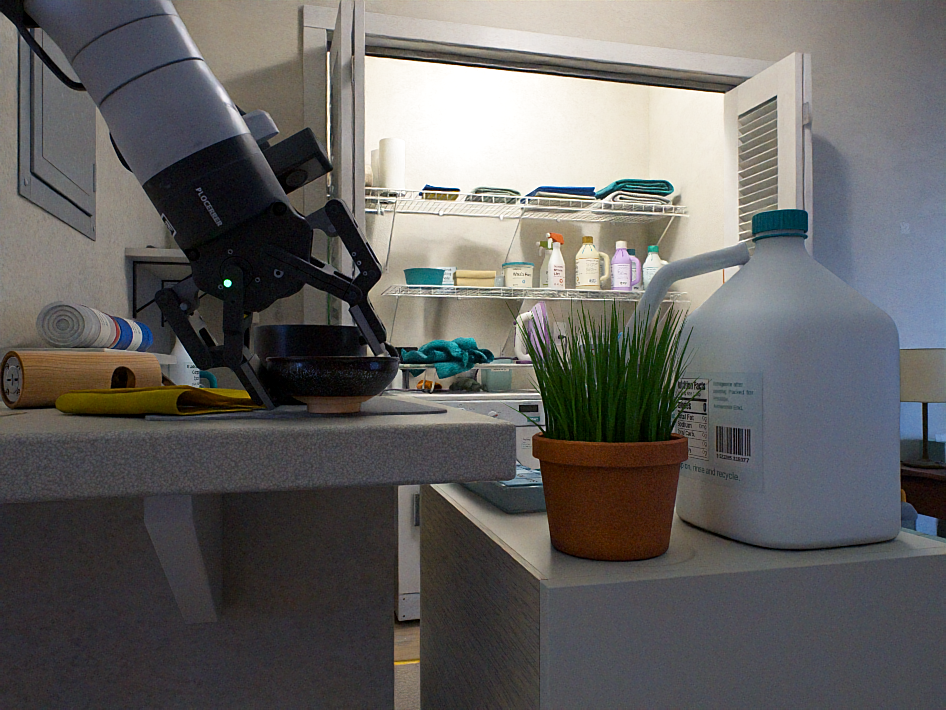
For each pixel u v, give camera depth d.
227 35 2.164
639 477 0.478
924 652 0.500
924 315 2.808
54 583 0.641
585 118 3.586
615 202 3.189
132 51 0.396
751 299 0.542
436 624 0.771
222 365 0.475
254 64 2.183
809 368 0.510
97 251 1.335
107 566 0.652
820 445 0.511
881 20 2.767
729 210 2.635
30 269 0.997
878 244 2.756
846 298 0.538
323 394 0.479
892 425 0.535
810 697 0.476
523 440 2.720
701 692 0.456
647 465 0.473
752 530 0.521
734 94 2.606
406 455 0.430
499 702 0.533
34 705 0.636
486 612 0.569
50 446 0.382
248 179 0.427
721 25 2.590
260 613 0.685
